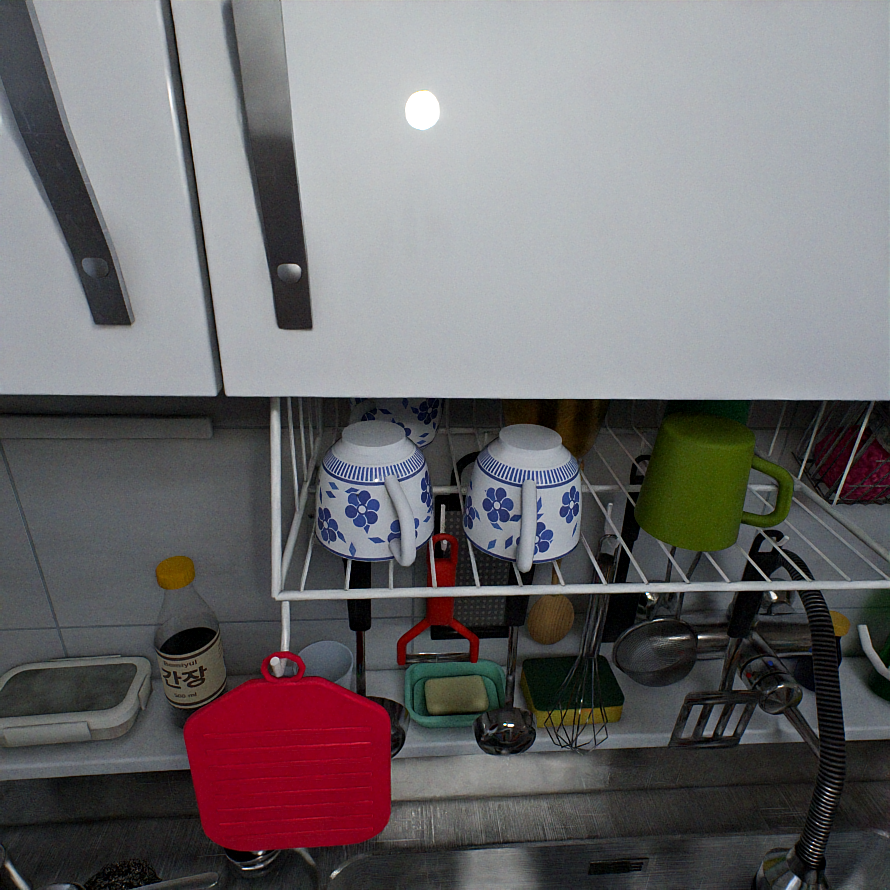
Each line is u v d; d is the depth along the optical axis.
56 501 0.606
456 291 0.254
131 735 0.644
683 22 0.219
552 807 0.697
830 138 0.240
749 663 0.620
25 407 0.561
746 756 0.709
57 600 0.658
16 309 0.244
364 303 0.253
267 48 0.187
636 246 0.252
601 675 0.697
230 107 0.219
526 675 0.694
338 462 0.361
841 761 0.454
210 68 0.214
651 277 0.258
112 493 0.607
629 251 0.253
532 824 0.679
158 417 0.566
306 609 0.691
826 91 0.233
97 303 0.238
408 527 0.335
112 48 0.209
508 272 0.253
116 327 0.250
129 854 0.637
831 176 0.246
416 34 0.214
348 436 0.368
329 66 0.216
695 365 0.278
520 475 0.359
